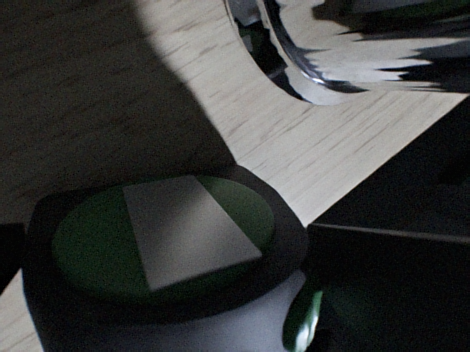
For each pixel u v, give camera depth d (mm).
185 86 99
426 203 1903
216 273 54
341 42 77
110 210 75
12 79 78
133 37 87
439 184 1880
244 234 64
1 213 89
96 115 90
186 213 72
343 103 129
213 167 115
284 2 83
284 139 125
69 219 71
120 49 87
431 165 1769
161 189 84
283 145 126
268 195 90
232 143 115
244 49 103
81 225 68
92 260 57
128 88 92
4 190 87
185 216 70
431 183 1842
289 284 58
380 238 55
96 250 60
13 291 98
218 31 97
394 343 53
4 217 89
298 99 118
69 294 53
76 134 90
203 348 51
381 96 141
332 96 118
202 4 92
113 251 59
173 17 90
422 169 1742
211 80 102
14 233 67
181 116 102
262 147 122
